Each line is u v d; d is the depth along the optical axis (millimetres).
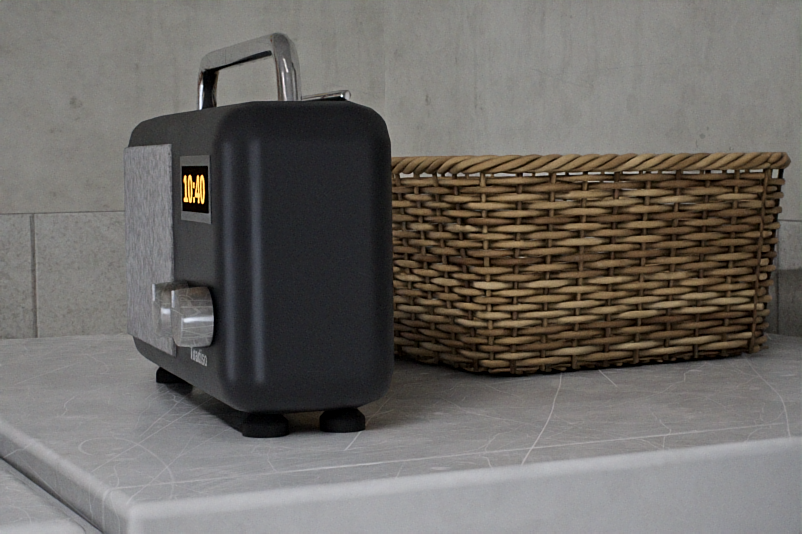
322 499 653
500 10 1629
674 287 1019
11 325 1711
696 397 884
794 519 752
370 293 770
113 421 828
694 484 728
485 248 959
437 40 1755
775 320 1261
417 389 930
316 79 1842
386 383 780
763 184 1042
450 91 1733
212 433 787
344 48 1854
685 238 1019
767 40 1257
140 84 1757
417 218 1016
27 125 1708
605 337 1001
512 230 955
